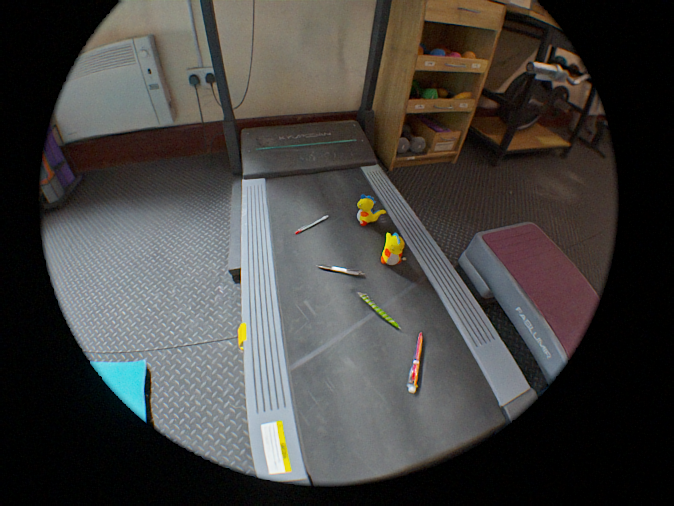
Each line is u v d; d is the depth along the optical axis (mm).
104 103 1088
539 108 1320
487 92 1421
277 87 1374
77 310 699
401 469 375
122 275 828
